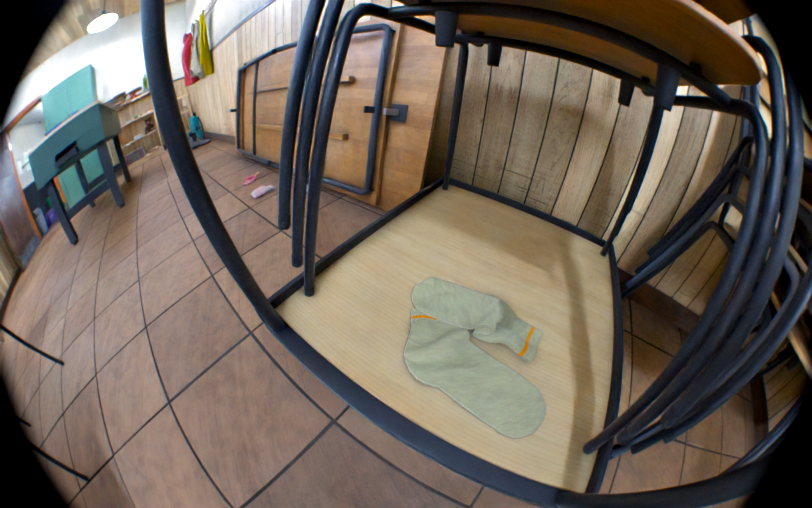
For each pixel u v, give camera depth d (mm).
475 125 707
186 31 1561
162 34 71
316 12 159
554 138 582
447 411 278
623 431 157
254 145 1252
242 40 1072
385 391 298
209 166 1452
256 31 959
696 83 69
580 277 482
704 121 234
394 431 265
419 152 767
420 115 709
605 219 596
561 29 177
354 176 968
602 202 579
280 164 260
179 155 148
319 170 286
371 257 502
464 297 430
